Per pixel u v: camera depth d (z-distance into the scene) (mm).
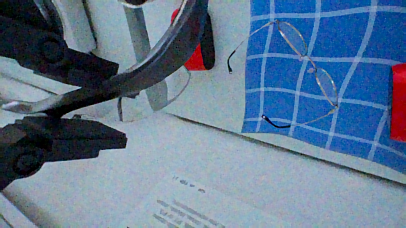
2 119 655
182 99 512
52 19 511
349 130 348
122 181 430
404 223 320
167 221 354
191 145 493
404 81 253
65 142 97
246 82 403
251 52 372
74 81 96
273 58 357
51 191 426
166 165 452
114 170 454
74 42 525
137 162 466
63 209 392
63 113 117
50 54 88
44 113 116
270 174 411
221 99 453
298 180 394
